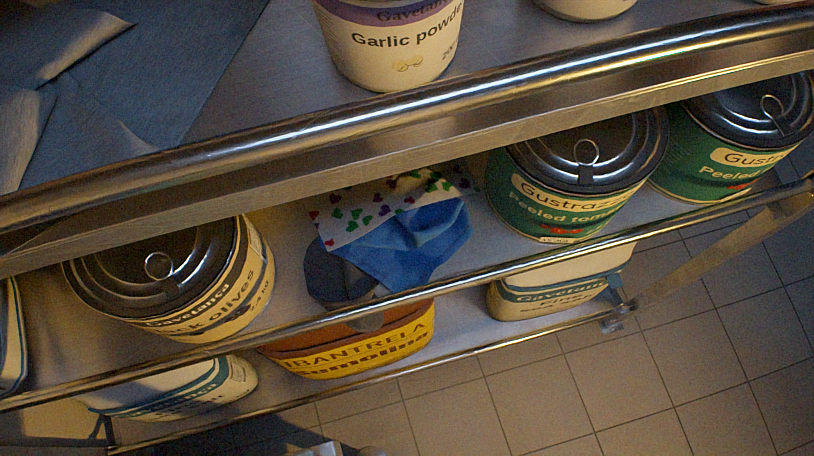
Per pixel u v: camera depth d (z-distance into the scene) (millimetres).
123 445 1274
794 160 1633
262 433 1414
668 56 257
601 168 547
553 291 1110
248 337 573
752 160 576
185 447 1405
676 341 1471
